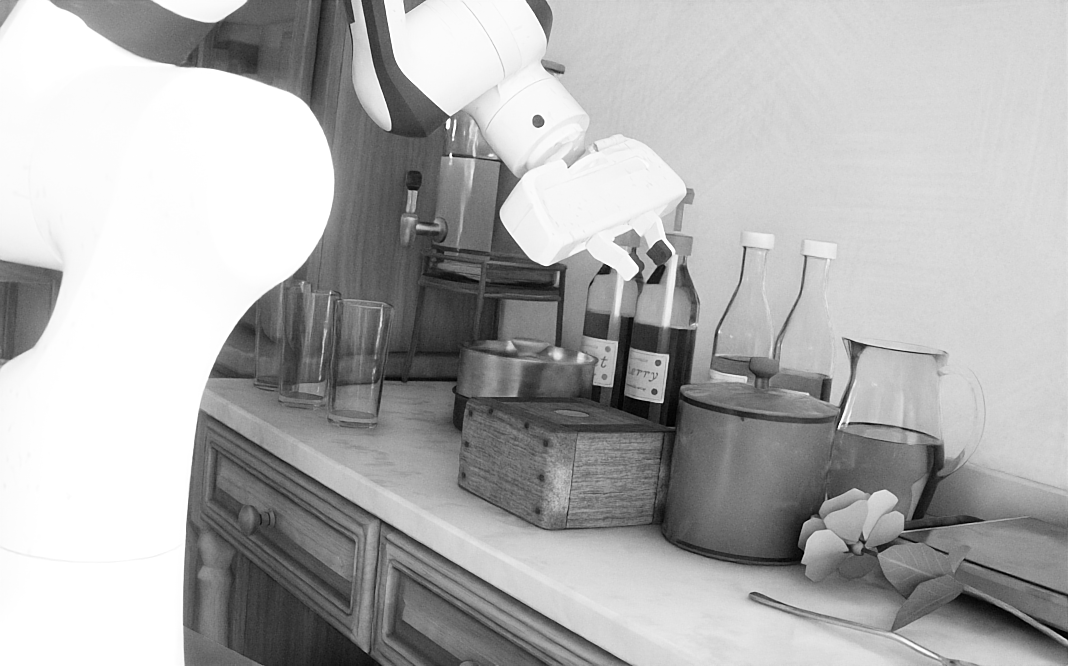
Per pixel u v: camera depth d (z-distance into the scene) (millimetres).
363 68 1045
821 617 843
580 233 1088
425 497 1075
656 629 802
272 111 570
